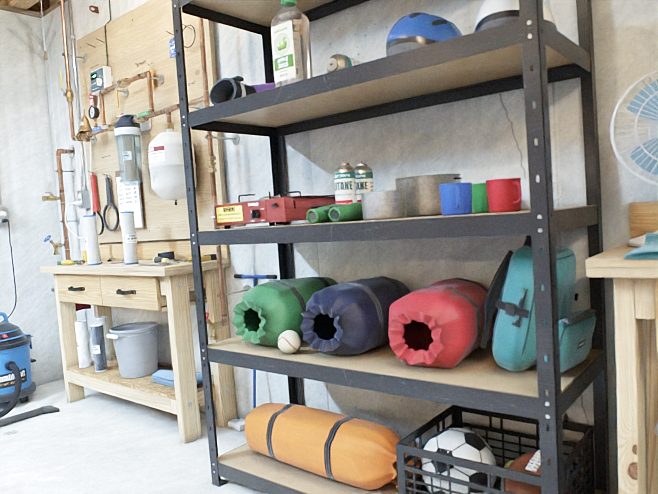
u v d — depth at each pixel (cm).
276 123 211.7
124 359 266.6
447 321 140.0
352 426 170.0
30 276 336.9
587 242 152.9
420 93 174.9
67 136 333.9
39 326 340.6
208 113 177.7
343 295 161.8
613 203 147.8
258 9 199.5
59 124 339.0
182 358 232.6
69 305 299.8
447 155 177.3
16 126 331.4
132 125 261.4
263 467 185.5
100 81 287.3
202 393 245.0
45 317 343.5
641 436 113.3
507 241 167.5
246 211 180.8
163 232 272.8
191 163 190.0
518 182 125.3
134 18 272.4
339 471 166.0
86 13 307.9
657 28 137.2
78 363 303.1
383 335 168.5
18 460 225.2
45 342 343.2
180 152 237.4
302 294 186.9
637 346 110.2
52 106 342.9
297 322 181.5
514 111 162.4
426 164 182.4
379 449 161.4
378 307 165.5
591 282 151.9
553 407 116.2
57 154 324.0
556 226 117.8
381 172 193.8
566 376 130.5
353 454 162.3
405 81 157.2
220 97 187.8
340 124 203.0
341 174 173.5
